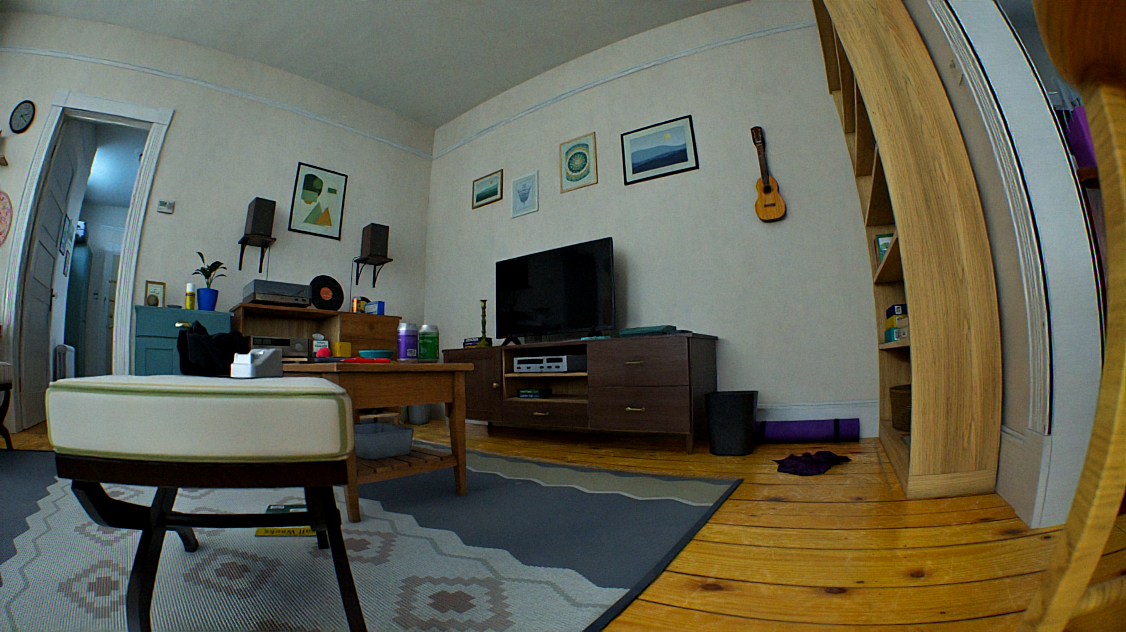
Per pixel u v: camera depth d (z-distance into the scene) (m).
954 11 0.577
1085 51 0.070
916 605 0.449
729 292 2.267
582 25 2.553
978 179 0.826
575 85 2.928
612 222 2.701
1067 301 0.481
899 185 0.966
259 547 0.732
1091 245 0.430
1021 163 0.540
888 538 0.722
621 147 2.669
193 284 1.866
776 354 2.106
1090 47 0.064
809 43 1.966
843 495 1.069
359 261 3.143
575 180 2.866
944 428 0.872
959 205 0.857
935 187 0.900
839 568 0.657
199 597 0.456
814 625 0.495
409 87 3.114
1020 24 1.329
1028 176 0.529
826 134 1.953
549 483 1.508
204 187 2.066
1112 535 0.267
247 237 2.233
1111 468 0.094
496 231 3.273
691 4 2.284
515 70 3.062
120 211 3.651
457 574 0.767
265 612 0.492
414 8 2.199
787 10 2.024
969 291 0.847
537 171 3.060
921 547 0.631
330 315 2.659
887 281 1.712
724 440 1.824
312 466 0.418
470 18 2.393
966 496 0.795
